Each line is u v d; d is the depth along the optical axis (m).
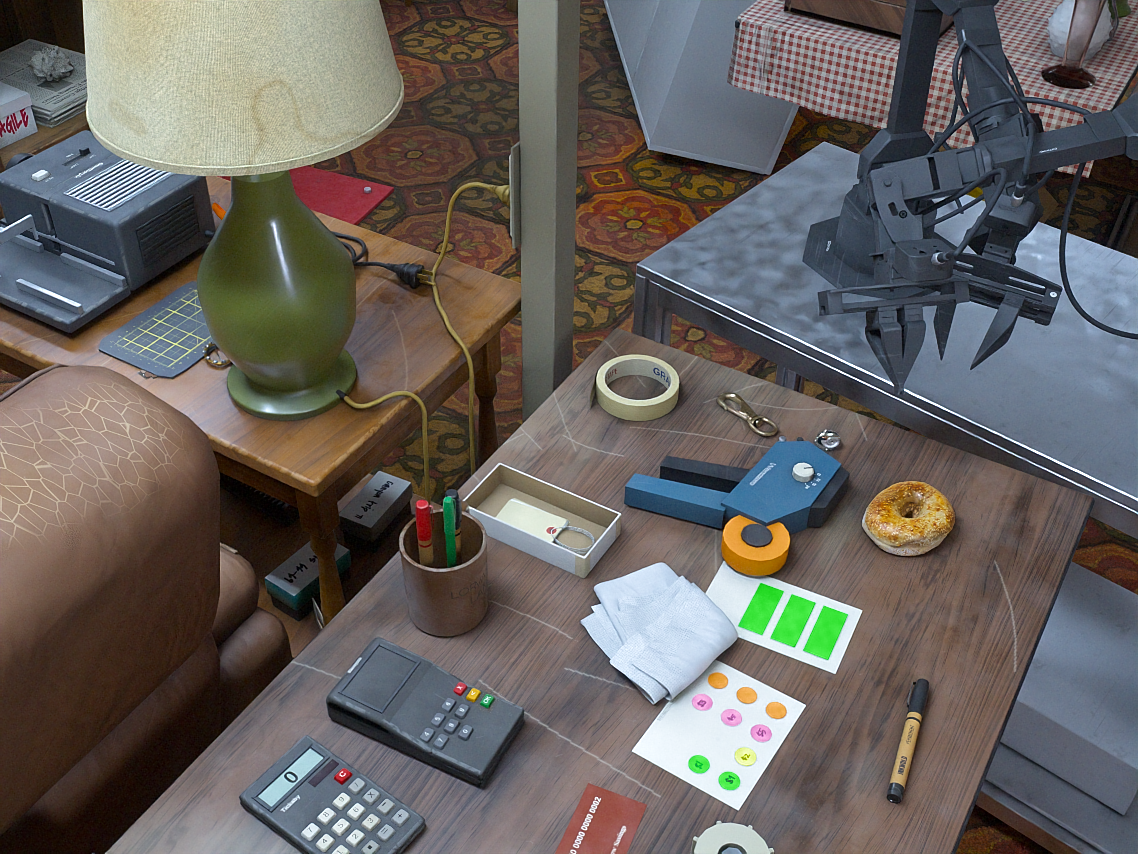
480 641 1.205
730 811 1.068
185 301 1.657
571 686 1.166
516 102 3.717
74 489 0.987
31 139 3.045
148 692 1.169
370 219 3.201
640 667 1.155
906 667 1.190
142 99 1.157
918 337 1.290
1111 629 1.871
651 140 3.305
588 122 3.627
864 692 1.166
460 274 1.722
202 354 1.570
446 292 1.689
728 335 1.678
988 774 1.793
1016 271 1.340
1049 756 1.783
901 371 1.302
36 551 0.951
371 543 1.909
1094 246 1.778
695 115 3.271
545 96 1.446
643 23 3.567
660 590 1.243
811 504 1.309
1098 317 1.645
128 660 1.093
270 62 1.139
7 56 3.295
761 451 1.422
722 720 1.138
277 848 1.035
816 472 1.346
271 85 1.149
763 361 2.773
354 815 1.040
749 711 1.147
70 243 1.660
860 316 1.638
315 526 1.510
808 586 1.266
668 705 1.151
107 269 1.648
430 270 1.728
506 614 1.232
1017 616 1.240
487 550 1.297
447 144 3.512
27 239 1.694
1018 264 1.739
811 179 1.911
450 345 1.598
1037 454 1.440
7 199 1.679
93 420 1.034
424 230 3.165
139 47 1.132
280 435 1.460
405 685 1.123
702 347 2.809
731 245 1.765
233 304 1.369
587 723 1.135
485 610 1.224
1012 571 1.287
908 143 1.623
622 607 1.211
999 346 1.344
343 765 1.081
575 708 1.147
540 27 1.397
